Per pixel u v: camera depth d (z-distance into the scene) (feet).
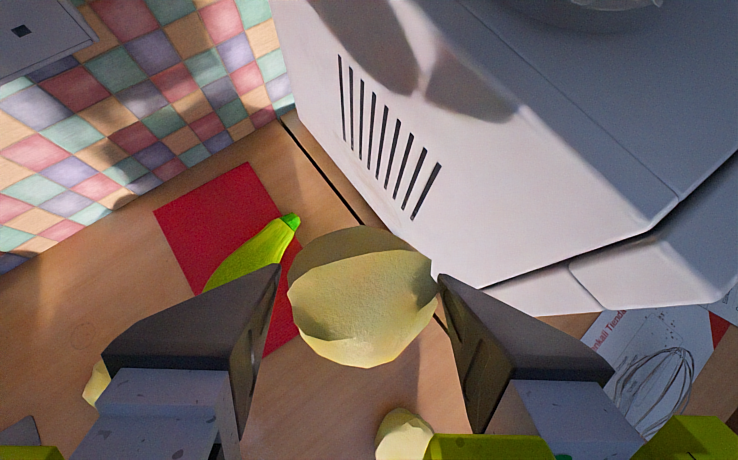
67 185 1.013
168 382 0.211
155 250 1.171
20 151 0.851
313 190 1.266
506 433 0.243
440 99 0.493
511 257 0.591
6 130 0.793
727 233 0.345
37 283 1.121
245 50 1.027
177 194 1.244
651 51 0.418
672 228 0.347
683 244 0.339
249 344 0.284
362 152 0.920
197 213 1.209
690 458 0.201
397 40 0.495
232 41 0.976
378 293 0.352
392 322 0.347
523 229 0.512
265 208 1.223
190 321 0.254
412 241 1.021
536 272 0.575
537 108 0.383
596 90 0.394
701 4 0.449
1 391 1.012
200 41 0.916
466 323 0.327
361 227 0.411
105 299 1.111
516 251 0.566
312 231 1.212
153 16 0.796
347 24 0.587
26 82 0.743
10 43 0.606
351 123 0.854
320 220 1.227
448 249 0.816
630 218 0.348
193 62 0.952
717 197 0.359
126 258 1.159
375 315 0.346
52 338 1.066
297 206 1.243
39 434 0.978
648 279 0.373
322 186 1.273
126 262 1.154
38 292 1.112
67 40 0.655
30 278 1.126
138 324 0.243
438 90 0.485
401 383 1.053
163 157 1.162
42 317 1.086
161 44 0.858
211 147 1.271
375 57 0.574
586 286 0.468
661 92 0.396
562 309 0.553
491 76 0.398
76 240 1.174
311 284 0.352
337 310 0.349
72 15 0.629
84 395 0.920
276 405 1.022
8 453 0.206
